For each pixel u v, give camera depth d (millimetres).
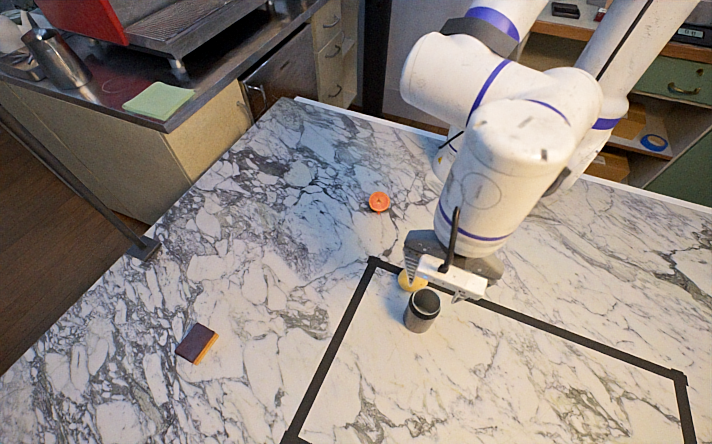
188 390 622
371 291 752
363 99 2229
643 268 802
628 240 852
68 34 1189
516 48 393
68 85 970
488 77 378
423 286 722
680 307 742
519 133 280
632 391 635
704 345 691
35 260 1653
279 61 1301
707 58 1223
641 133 1685
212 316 710
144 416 595
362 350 672
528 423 600
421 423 597
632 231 870
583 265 804
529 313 727
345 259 802
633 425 601
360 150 1045
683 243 849
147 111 907
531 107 307
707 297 758
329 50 1725
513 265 800
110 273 767
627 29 540
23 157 2102
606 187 966
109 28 980
